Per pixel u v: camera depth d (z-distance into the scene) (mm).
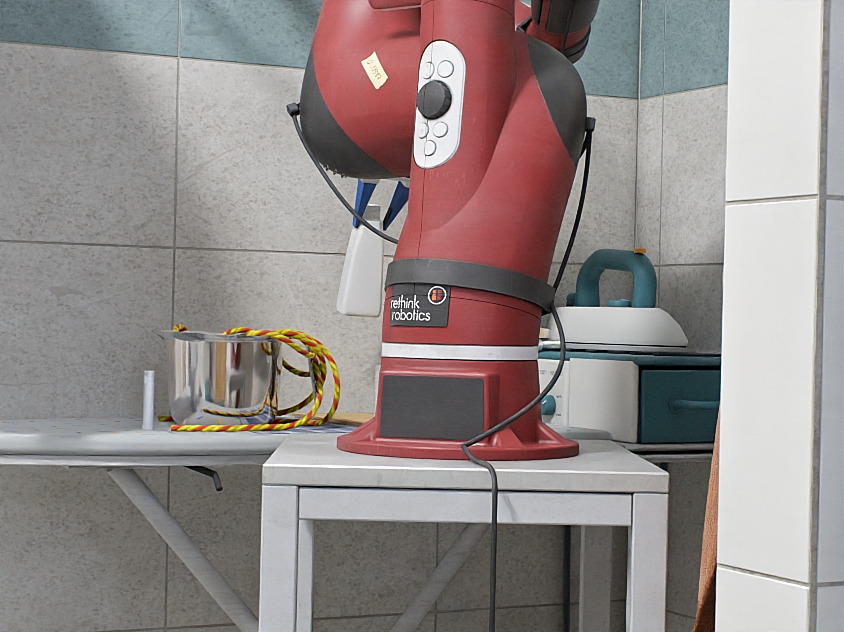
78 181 2277
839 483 1152
